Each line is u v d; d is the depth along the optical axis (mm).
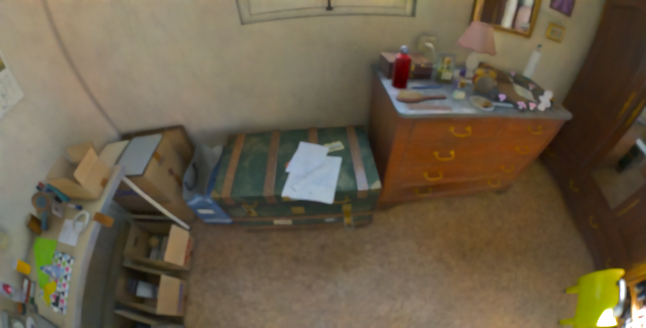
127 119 1263
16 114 452
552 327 655
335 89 1248
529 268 1008
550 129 886
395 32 961
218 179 1075
